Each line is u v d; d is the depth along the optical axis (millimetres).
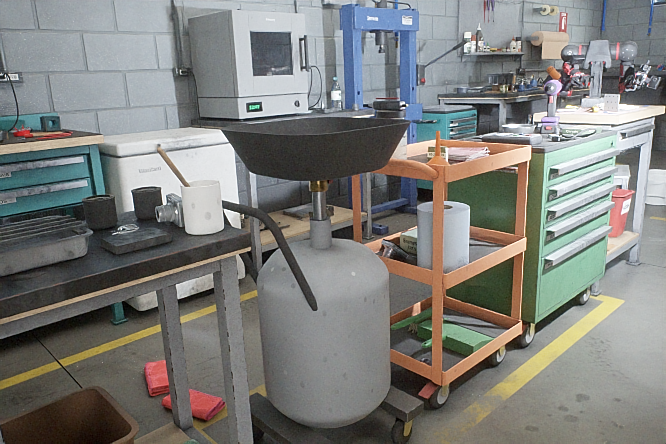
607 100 2585
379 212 4407
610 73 6560
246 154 1371
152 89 3077
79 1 2742
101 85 2881
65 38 2725
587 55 3153
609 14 6993
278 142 1234
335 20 3932
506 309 2168
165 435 1437
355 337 1405
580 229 2248
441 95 4863
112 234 1103
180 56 3128
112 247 1000
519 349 2172
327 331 1380
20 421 1143
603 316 2424
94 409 1238
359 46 3645
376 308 1435
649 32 6657
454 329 2078
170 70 3135
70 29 2734
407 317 2192
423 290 2798
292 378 1439
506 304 2163
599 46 3114
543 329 2328
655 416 1726
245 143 1341
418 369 1787
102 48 2854
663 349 2125
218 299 1151
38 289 840
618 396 1838
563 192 1995
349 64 3665
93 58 2831
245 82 2907
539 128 2603
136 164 2450
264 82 2991
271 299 1416
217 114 3082
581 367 2024
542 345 2195
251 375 2065
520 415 1759
